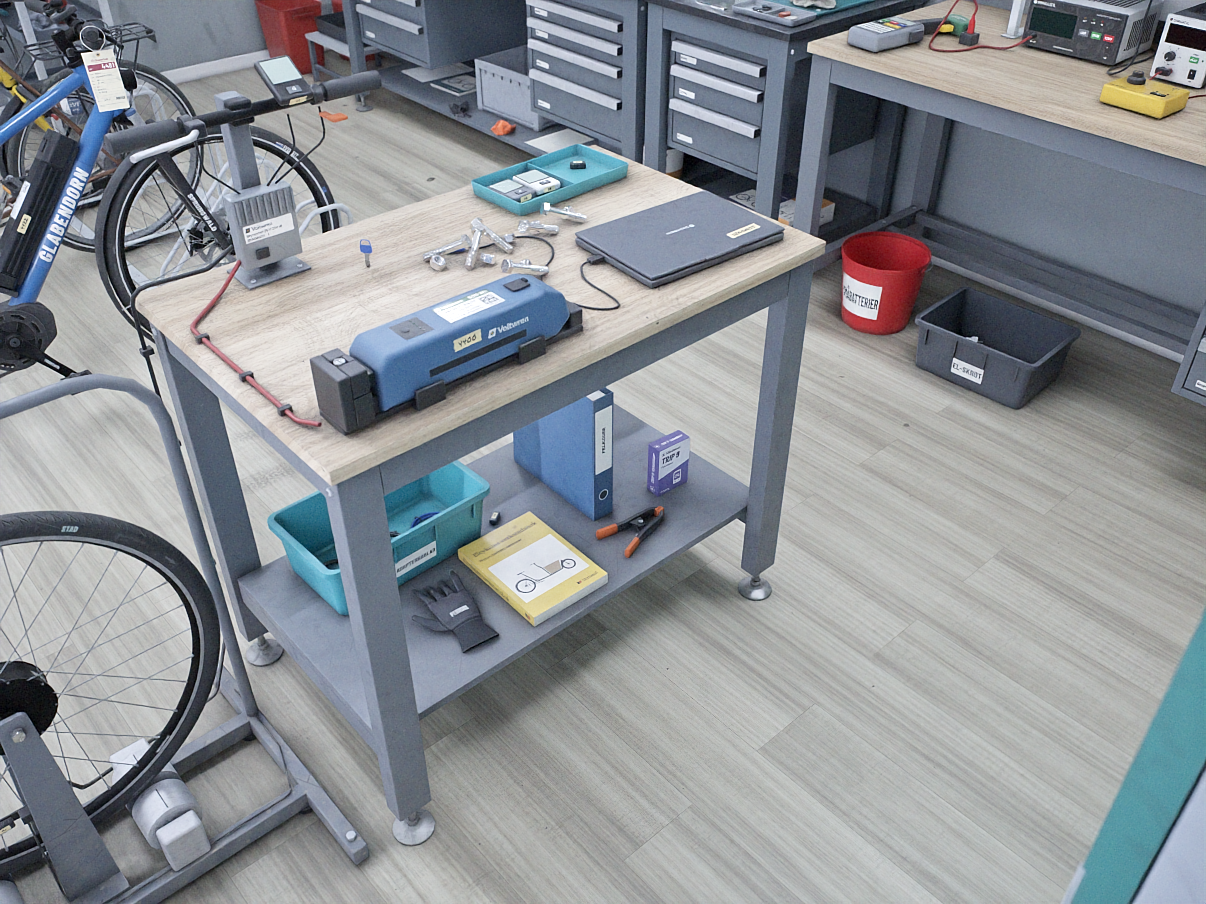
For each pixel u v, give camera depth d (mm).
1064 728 2212
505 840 2001
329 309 1792
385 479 1533
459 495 2302
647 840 2002
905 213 3721
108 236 2989
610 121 3905
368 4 4816
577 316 1712
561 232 2032
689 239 1951
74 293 3701
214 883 1930
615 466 2496
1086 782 2107
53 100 2767
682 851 1983
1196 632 701
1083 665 2350
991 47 2976
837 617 2465
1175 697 734
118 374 3288
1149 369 3322
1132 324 3126
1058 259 3529
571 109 4044
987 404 3166
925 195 3730
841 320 3562
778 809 2056
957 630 2433
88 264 3877
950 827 2025
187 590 1766
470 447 1623
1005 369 3093
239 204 1769
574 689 2293
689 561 2616
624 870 1952
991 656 2371
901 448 2990
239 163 1774
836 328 3520
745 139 3449
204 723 2218
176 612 2474
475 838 2004
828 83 3044
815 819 2038
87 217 4198
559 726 2214
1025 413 3129
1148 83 2592
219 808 2055
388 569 1620
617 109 3816
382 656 1702
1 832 1690
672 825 2027
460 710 2247
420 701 1936
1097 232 3392
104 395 3195
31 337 2916
